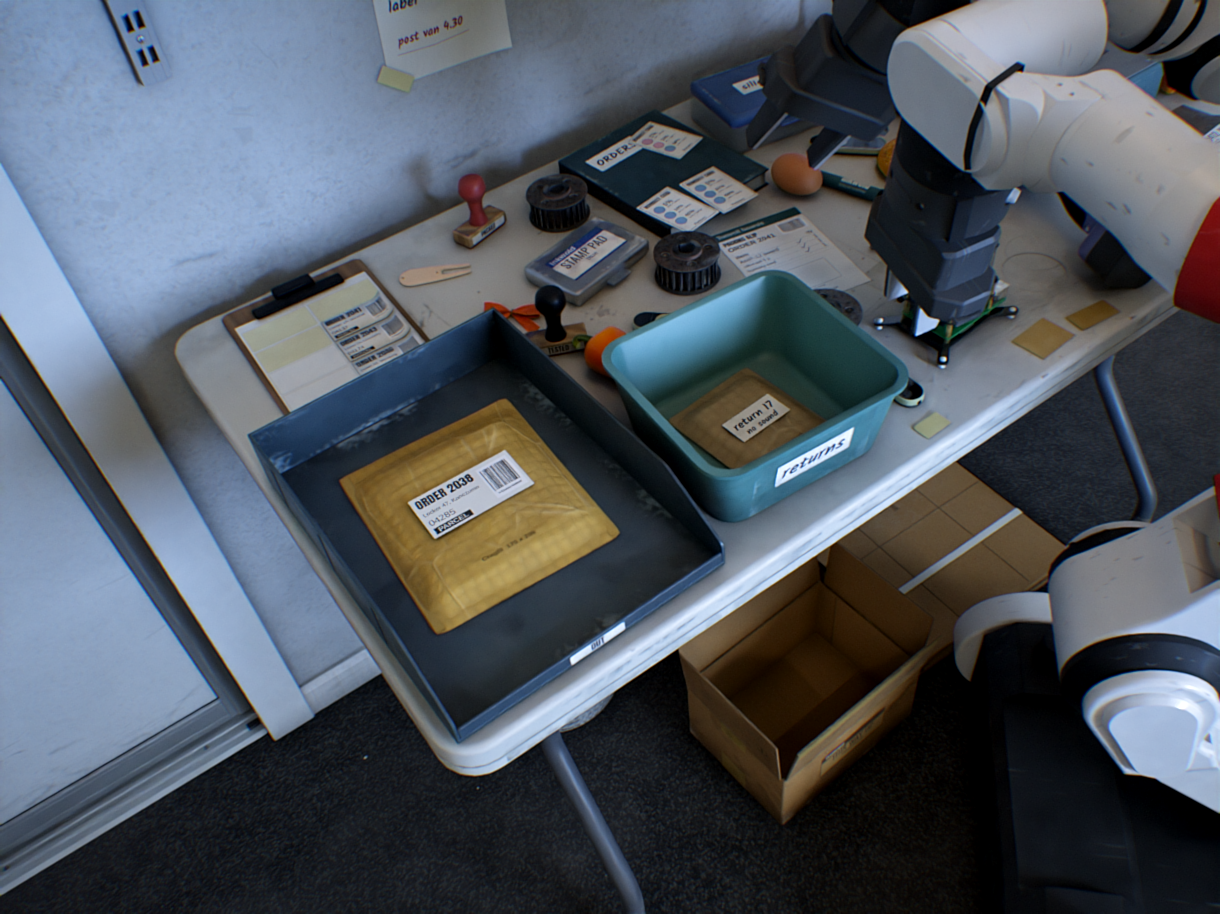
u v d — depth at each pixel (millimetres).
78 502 1290
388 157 1198
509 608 852
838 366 954
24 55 932
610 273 1115
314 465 975
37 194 1004
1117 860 1229
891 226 825
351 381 961
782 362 1020
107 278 1089
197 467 1287
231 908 1472
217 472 1308
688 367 990
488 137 1260
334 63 1099
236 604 1427
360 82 1128
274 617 1510
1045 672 1372
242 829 1548
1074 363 1005
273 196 1144
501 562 869
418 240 1207
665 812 1512
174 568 1331
